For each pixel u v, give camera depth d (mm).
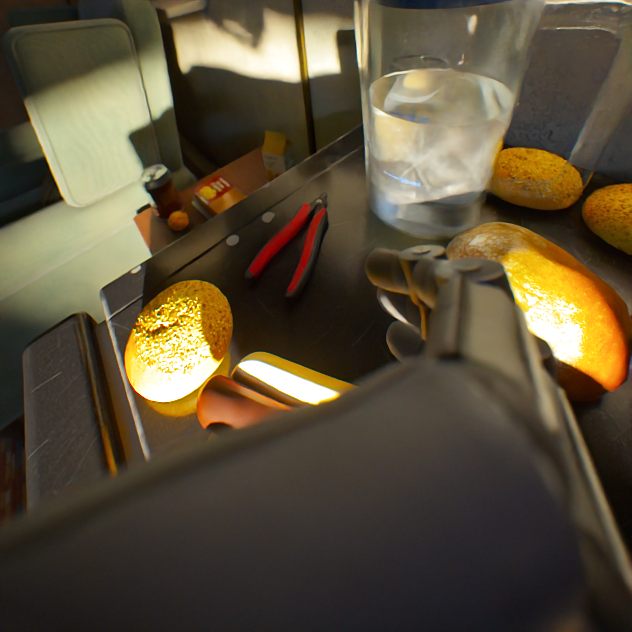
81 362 232
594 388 156
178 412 194
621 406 167
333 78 609
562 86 333
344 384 164
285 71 727
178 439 183
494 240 196
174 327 203
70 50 594
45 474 182
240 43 837
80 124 641
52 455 189
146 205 780
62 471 182
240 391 161
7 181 1137
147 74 748
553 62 330
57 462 185
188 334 200
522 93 365
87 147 661
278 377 165
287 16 637
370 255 100
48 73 578
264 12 693
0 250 636
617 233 230
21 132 1138
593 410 167
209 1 872
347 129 641
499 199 296
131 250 810
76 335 250
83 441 192
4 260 633
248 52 824
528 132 378
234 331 230
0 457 843
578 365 154
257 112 934
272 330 227
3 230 666
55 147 626
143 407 199
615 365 155
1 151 1100
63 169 648
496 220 277
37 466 186
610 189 251
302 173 372
